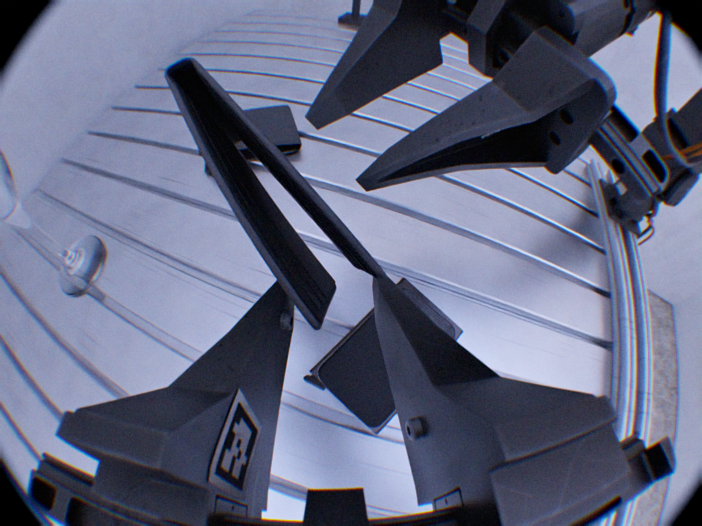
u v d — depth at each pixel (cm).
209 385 5.3
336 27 44.9
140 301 19.1
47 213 21.5
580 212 28.5
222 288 21.7
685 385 87.1
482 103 7.2
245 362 6.0
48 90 20.2
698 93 10.8
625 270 23.1
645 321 20.5
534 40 5.2
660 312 114.0
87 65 24.6
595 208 29.4
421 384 6.1
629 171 6.2
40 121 21.3
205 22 43.5
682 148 14.5
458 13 8.5
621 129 6.5
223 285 21.8
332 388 17.3
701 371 78.3
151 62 37.1
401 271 23.4
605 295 24.7
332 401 17.9
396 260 22.9
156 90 32.2
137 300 19.1
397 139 29.4
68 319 17.3
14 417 11.8
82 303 18.2
